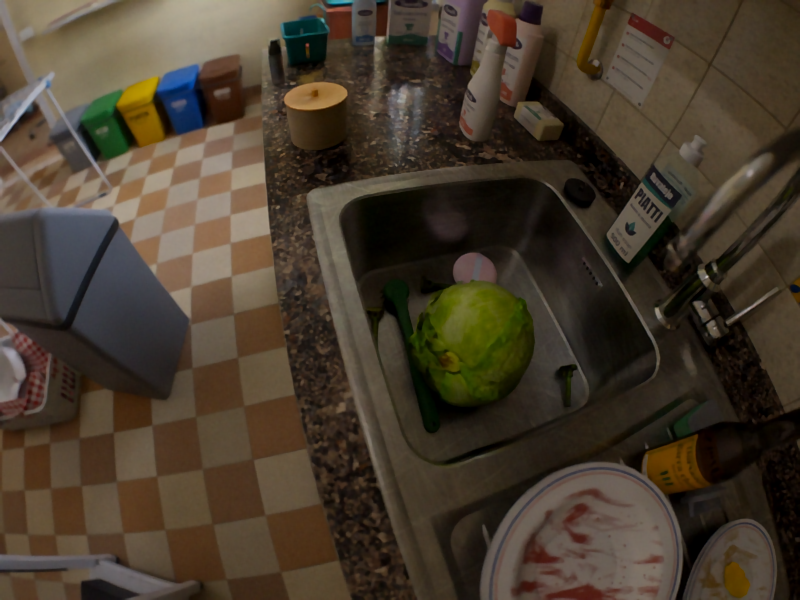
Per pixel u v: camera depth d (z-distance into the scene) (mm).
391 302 594
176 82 1733
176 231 1591
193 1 1534
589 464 296
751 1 211
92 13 1229
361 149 574
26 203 1669
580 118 632
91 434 1048
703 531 298
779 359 339
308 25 784
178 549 906
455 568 285
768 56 233
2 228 524
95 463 995
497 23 429
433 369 473
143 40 1590
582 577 267
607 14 454
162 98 1744
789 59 207
